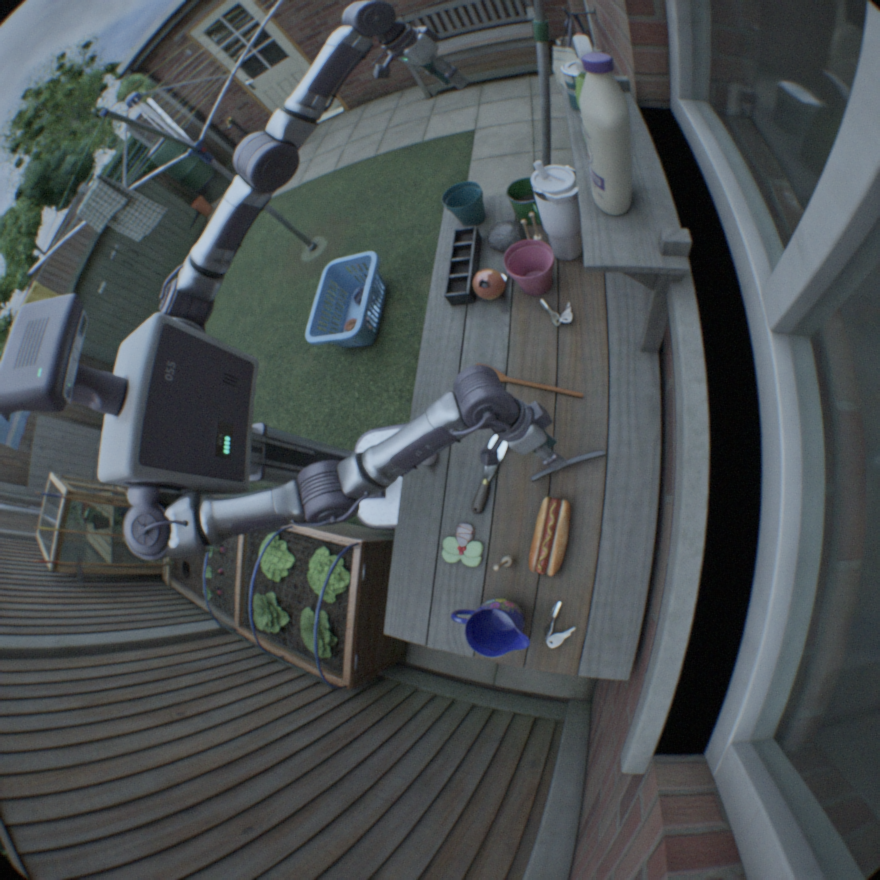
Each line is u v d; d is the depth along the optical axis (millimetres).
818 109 362
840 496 300
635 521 646
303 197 2752
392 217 2228
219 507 528
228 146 3325
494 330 834
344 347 2101
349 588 1334
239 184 475
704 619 352
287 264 2554
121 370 502
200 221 3465
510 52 1898
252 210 518
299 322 2325
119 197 961
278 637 1417
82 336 367
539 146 1930
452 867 433
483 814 635
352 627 1219
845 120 79
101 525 1561
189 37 1490
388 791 707
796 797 110
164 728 669
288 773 689
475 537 757
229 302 2785
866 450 588
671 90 436
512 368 800
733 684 303
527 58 1934
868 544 538
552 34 1856
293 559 1447
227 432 620
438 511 798
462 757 912
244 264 2845
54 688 518
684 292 437
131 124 588
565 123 1901
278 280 2548
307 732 926
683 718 325
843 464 305
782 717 260
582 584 659
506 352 813
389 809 634
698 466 396
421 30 353
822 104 335
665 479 658
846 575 273
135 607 1390
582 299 770
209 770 580
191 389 549
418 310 1970
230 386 637
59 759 288
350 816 577
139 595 1551
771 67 340
